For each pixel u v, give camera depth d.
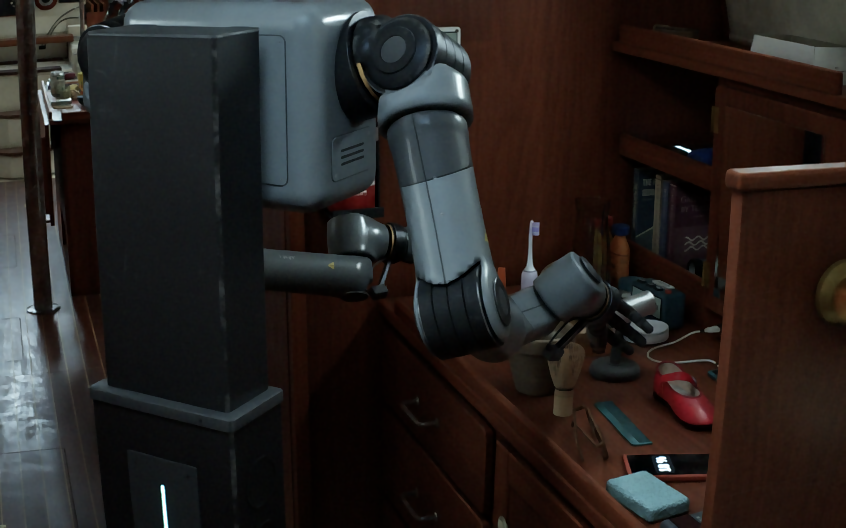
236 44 1.303
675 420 1.752
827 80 1.700
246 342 1.398
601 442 1.606
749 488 1.252
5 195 6.802
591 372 1.929
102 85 1.351
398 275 2.326
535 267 2.410
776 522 1.278
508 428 1.746
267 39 1.368
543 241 2.401
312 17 1.352
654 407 1.802
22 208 6.488
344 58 1.384
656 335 2.056
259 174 1.378
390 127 1.355
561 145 2.358
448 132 1.331
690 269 2.261
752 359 1.206
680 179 2.274
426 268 1.310
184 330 1.381
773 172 1.152
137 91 1.330
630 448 1.663
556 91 2.325
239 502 1.397
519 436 1.713
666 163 2.220
